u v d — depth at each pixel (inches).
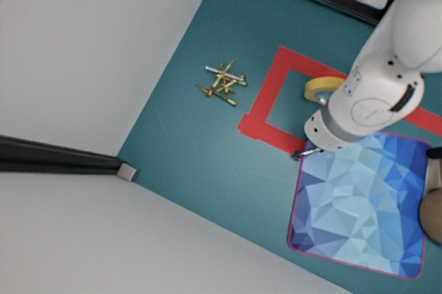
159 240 9.68
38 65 9.50
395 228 17.37
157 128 19.01
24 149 9.26
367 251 17.16
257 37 20.07
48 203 8.22
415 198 17.67
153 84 19.12
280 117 18.97
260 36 20.08
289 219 17.76
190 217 15.96
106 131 15.92
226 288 8.36
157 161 18.60
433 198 16.64
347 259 17.10
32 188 8.77
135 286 6.06
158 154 18.68
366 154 18.23
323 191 17.86
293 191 18.06
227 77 19.57
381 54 10.76
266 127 18.86
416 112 18.83
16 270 4.76
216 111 19.14
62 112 11.70
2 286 4.27
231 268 10.45
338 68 19.52
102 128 15.35
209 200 18.07
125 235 8.64
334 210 17.64
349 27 20.06
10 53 8.36
